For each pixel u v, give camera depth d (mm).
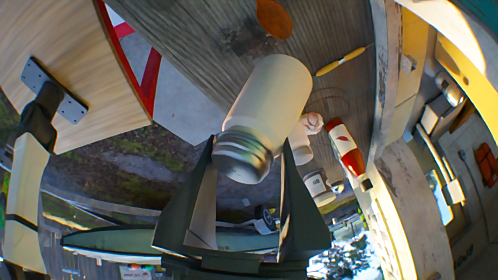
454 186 409
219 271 87
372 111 475
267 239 3991
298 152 319
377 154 681
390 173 678
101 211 1910
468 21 60
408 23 251
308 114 400
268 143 128
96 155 1652
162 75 1234
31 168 143
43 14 131
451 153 1285
